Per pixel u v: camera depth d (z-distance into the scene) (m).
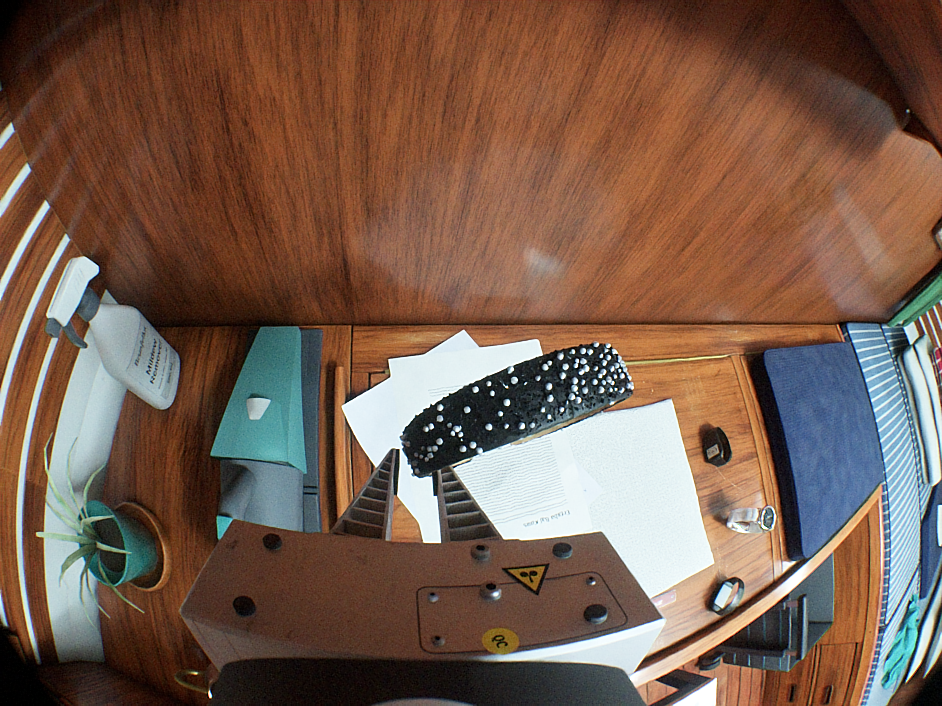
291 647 0.054
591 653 0.065
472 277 0.473
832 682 0.364
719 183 0.352
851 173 0.309
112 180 0.219
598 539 0.107
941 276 0.528
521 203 0.370
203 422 0.409
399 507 0.426
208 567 0.068
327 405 0.466
